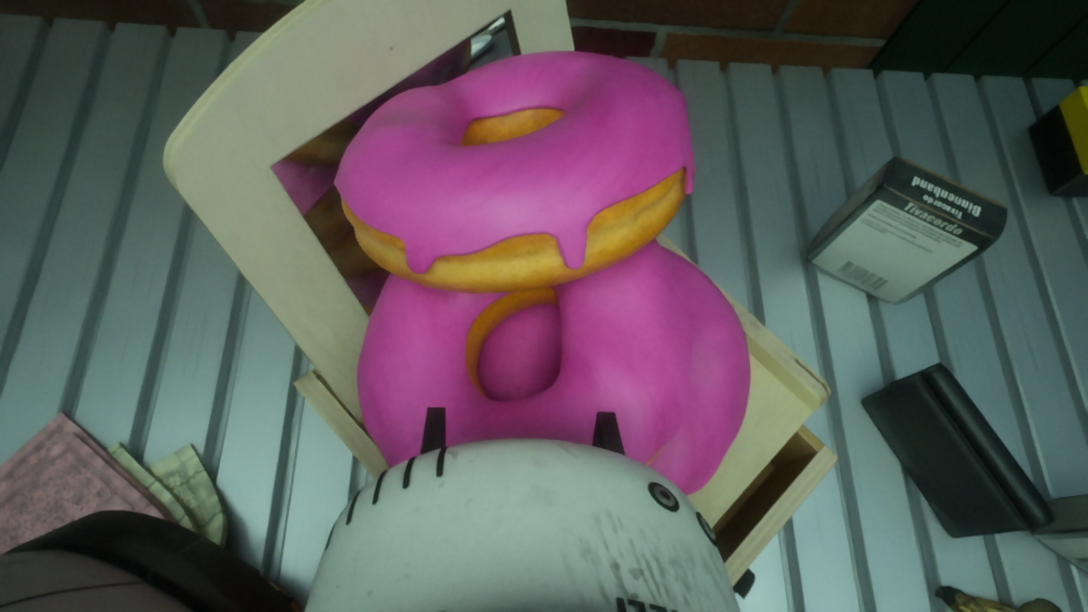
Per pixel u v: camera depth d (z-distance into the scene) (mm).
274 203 204
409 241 155
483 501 107
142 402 432
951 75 594
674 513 116
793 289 501
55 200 484
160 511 391
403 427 184
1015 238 535
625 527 106
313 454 426
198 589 155
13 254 459
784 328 488
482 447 121
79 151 493
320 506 415
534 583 93
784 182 536
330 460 426
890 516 443
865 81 583
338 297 239
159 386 434
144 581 153
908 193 410
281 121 192
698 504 285
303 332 236
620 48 671
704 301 236
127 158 494
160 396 432
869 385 477
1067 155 537
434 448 140
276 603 168
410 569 98
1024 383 487
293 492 417
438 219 151
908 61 1071
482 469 114
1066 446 472
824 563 428
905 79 588
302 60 188
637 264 187
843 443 461
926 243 432
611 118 163
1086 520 408
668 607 95
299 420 445
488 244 150
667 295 189
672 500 118
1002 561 439
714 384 224
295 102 192
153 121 509
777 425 301
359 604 96
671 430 181
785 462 343
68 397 431
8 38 524
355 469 431
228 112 181
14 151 488
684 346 186
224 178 189
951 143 567
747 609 414
